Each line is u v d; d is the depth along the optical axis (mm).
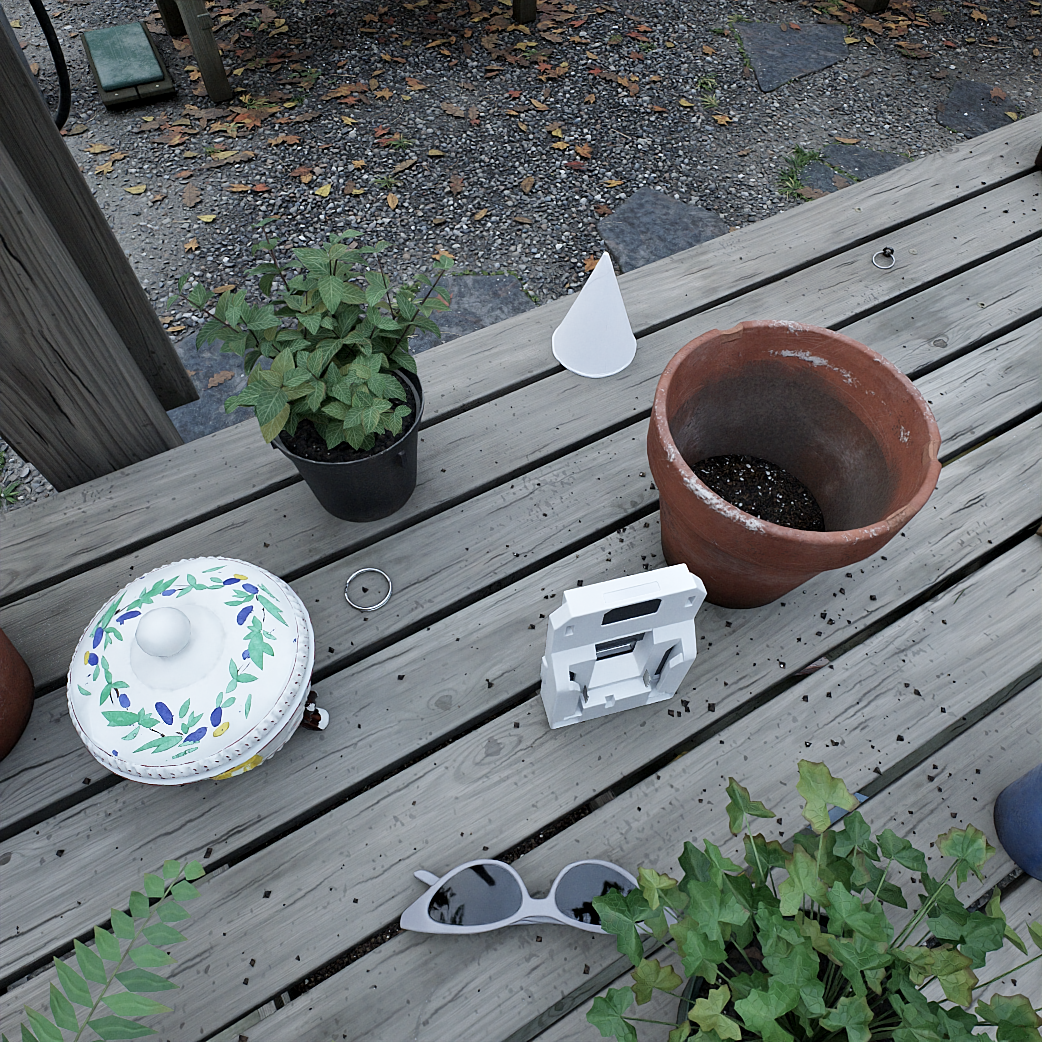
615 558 509
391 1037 362
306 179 2049
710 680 463
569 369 601
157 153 2110
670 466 382
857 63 2462
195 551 505
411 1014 367
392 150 2135
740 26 2573
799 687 462
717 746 441
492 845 410
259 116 2213
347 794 435
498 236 1947
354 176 2069
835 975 311
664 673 415
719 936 263
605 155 2141
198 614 362
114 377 495
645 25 2562
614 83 2366
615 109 2284
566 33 2530
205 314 1763
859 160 2154
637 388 593
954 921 266
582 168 2103
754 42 2513
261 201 2000
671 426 441
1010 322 644
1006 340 631
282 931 385
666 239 1943
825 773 279
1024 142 794
